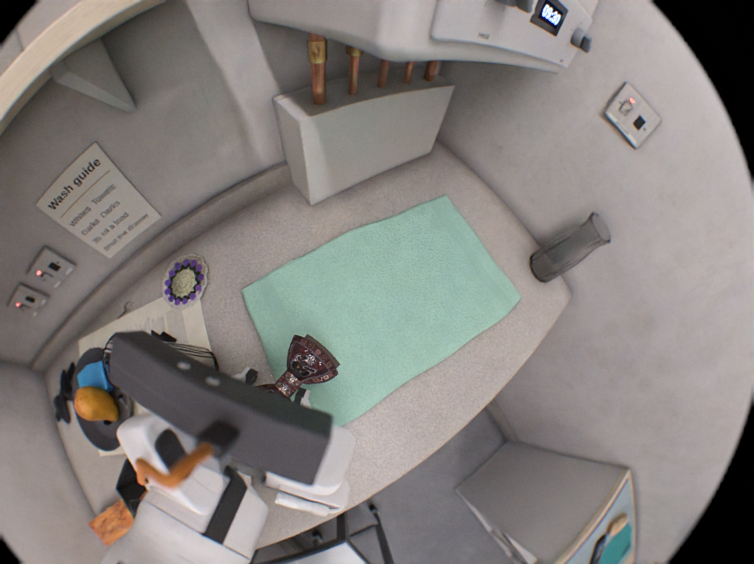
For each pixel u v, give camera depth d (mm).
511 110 363
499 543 815
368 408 379
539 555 322
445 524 955
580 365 509
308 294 440
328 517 316
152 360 91
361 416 380
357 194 522
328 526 962
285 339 413
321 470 171
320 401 381
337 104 320
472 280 459
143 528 67
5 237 126
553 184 384
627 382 344
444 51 115
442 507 998
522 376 806
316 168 414
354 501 328
